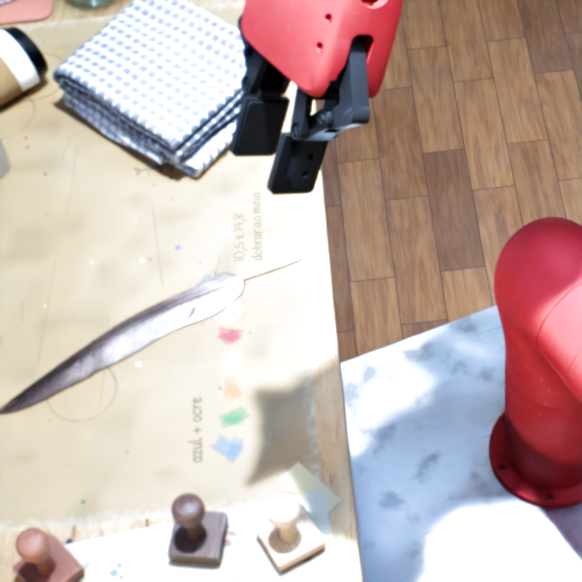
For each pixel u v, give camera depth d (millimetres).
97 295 1287
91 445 1192
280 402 1221
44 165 1381
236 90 1367
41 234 1329
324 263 1313
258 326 1269
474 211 2323
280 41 849
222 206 1352
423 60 2530
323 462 1187
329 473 1181
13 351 1248
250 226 1338
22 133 1407
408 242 2283
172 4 1414
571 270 1152
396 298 2216
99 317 1272
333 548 1139
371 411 1436
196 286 1290
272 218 1344
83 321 1269
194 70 1377
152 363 1243
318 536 1127
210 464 1183
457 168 2378
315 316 1277
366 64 836
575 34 2575
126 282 1296
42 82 1450
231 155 1391
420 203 2332
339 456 1191
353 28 819
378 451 1408
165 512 1155
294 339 1261
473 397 1448
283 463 1185
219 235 1331
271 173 874
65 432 1199
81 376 1233
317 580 1121
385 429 1424
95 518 1150
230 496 1165
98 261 1310
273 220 1342
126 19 1412
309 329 1268
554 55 2542
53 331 1262
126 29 1400
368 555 1340
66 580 1098
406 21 2591
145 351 1251
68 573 1101
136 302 1283
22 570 1102
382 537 1351
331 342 1261
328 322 1274
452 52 2543
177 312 1275
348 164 2381
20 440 1193
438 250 2274
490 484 1388
